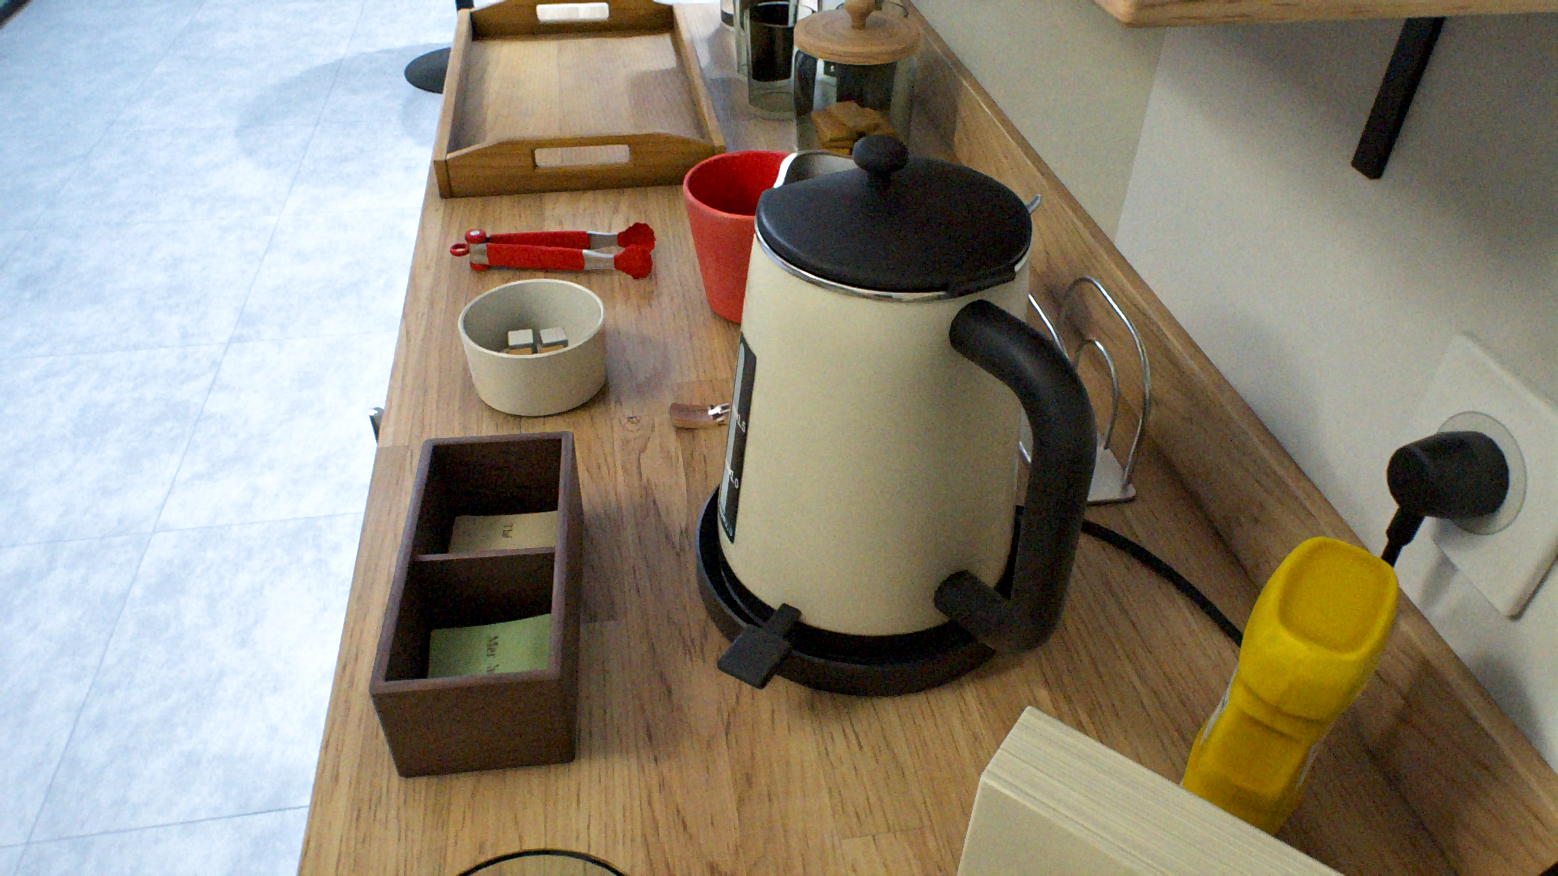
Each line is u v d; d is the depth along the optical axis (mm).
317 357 2309
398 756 477
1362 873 461
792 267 431
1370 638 373
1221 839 335
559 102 1076
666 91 1104
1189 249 651
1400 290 481
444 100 1005
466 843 463
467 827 469
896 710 521
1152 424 687
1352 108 501
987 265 424
